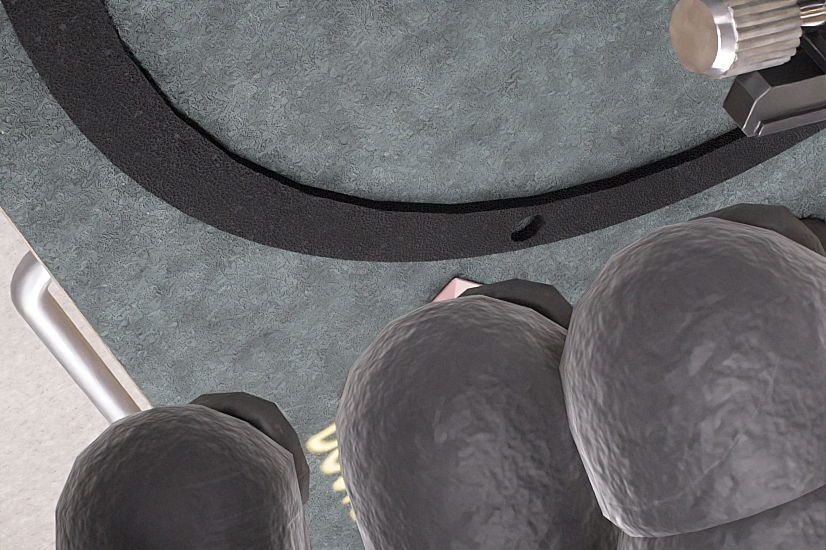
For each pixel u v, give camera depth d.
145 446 0.114
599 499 0.096
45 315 0.527
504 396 0.105
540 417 0.105
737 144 0.455
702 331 0.089
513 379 0.105
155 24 0.333
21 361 1.944
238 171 0.369
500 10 0.378
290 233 0.392
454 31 0.375
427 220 0.413
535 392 0.105
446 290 0.441
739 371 0.088
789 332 0.089
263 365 0.428
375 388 0.107
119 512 0.112
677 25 0.270
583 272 0.468
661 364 0.089
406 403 0.105
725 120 0.450
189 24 0.337
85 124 0.338
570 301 0.476
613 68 0.412
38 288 0.517
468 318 0.108
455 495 0.104
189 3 0.333
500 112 0.403
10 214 0.350
